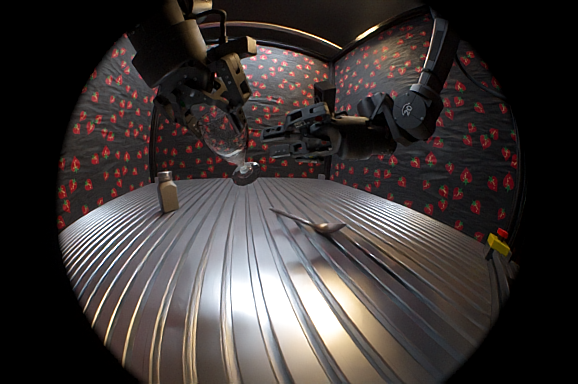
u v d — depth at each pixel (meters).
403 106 0.109
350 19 0.374
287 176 0.889
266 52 0.537
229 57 0.062
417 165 0.361
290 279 0.124
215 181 0.624
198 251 0.140
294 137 0.180
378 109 0.154
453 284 0.063
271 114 0.724
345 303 0.093
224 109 0.115
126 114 0.187
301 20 0.514
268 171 0.835
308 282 0.120
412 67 0.214
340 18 0.397
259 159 0.792
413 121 0.102
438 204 0.285
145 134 0.392
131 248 0.090
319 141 0.181
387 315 0.070
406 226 0.251
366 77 0.476
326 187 0.653
